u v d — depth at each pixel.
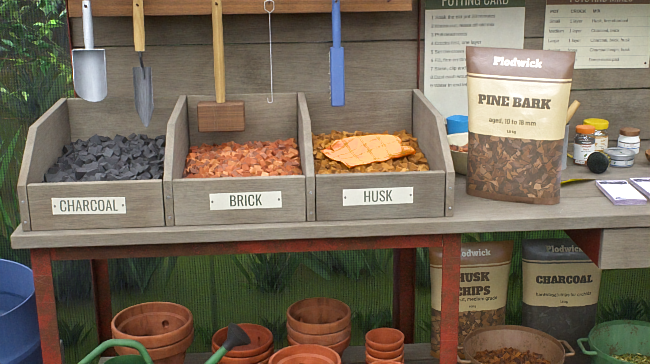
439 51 2.372
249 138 2.258
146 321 2.460
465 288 2.440
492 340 2.326
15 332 2.069
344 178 1.850
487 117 1.957
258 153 2.120
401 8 2.160
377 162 2.007
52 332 1.911
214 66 2.128
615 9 2.372
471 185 2.019
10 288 2.368
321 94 2.238
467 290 2.443
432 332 2.499
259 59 2.349
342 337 2.356
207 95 2.224
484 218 1.881
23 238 1.816
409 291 2.595
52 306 1.894
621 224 1.898
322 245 1.900
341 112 2.255
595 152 2.182
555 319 2.486
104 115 2.215
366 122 2.267
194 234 1.838
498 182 1.976
